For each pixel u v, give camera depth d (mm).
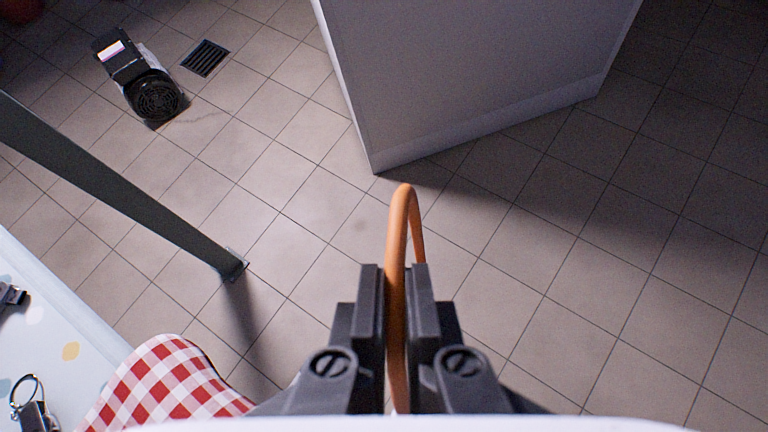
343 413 80
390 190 1336
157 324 1266
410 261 1237
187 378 311
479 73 1094
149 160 1513
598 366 1064
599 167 1272
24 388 318
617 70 1397
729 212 1169
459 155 1352
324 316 1207
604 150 1291
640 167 1255
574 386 1054
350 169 1386
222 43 1695
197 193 1430
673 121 1298
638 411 1015
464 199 1290
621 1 1026
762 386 1001
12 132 630
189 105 1589
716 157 1235
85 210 1465
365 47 903
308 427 60
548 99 1301
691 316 1080
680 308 1091
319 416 80
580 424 59
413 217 204
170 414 290
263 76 1596
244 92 1578
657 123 1303
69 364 321
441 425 59
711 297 1091
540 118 1365
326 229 1313
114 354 321
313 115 1493
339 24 834
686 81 1346
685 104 1315
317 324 1201
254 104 1549
